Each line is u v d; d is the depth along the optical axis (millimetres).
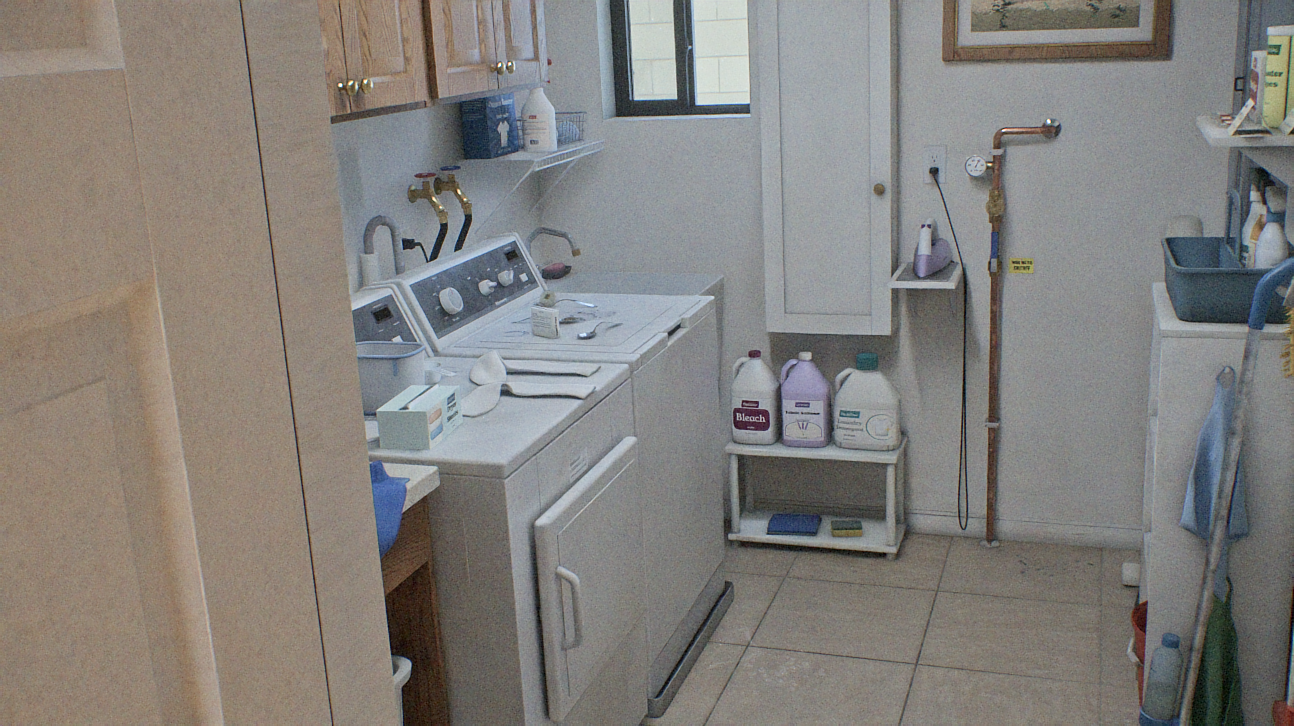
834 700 3269
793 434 4088
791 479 4361
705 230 4228
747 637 3619
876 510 4290
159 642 727
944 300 4041
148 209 695
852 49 3794
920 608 3739
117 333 690
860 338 4158
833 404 4245
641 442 3072
